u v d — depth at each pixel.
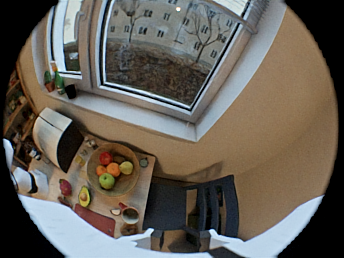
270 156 0.521
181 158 0.589
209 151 0.492
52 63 0.176
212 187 0.477
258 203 0.444
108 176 0.338
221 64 0.278
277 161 0.457
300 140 0.279
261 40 0.126
